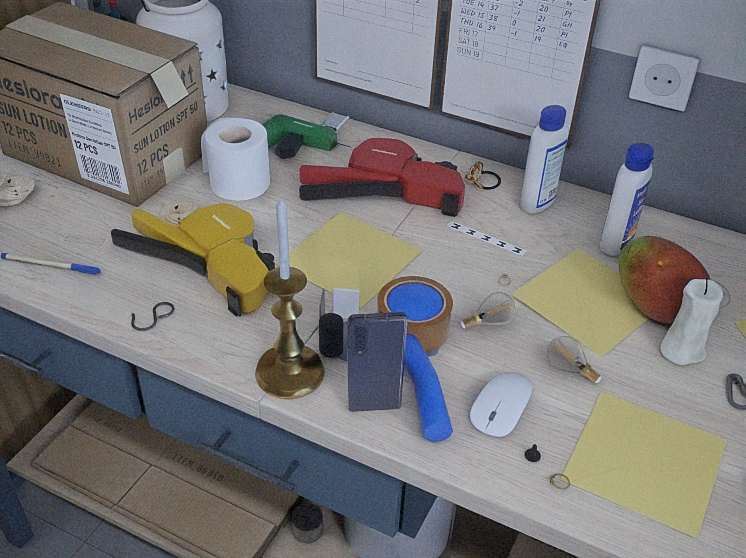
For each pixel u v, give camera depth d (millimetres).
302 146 1538
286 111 1623
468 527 1776
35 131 1412
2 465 1796
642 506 1002
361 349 1022
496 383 1110
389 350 1030
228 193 1409
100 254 1309
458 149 1546
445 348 1182
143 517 1736
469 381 1139
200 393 1216
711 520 993
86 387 1359
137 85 1297
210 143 1368
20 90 1370
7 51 1352
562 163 1466
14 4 1638
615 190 1267
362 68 1517
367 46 1487
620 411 1104
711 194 1375
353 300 1194
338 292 1188
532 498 1009
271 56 1616
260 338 1188
